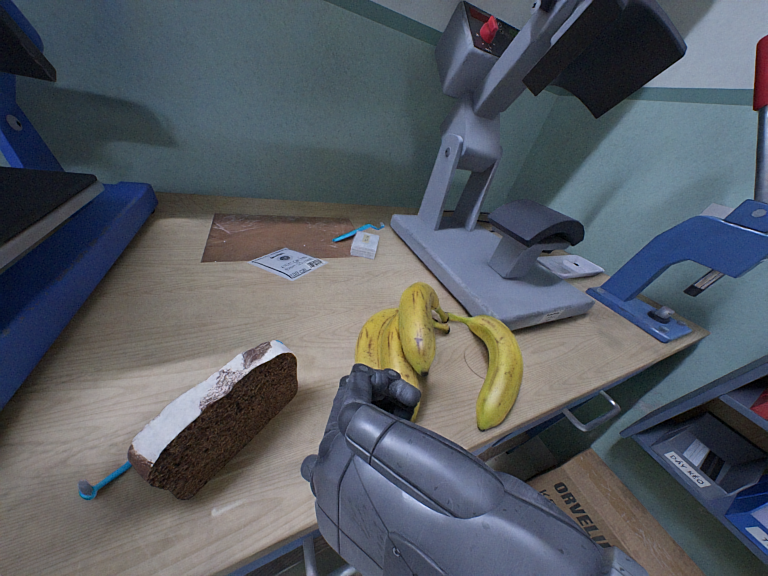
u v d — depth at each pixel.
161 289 0.316
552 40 0.316
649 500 0.671
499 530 0.073
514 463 0.970
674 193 0.570
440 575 0.074
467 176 0.834
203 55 0.449
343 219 0.614
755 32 0.463
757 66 0.362
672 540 0.617
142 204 0.407
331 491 0.099
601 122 0.677
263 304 0.330
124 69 0.427
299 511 0.176
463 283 0.393
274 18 0.452
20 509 0.154
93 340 0.246
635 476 0.692
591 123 0.697
